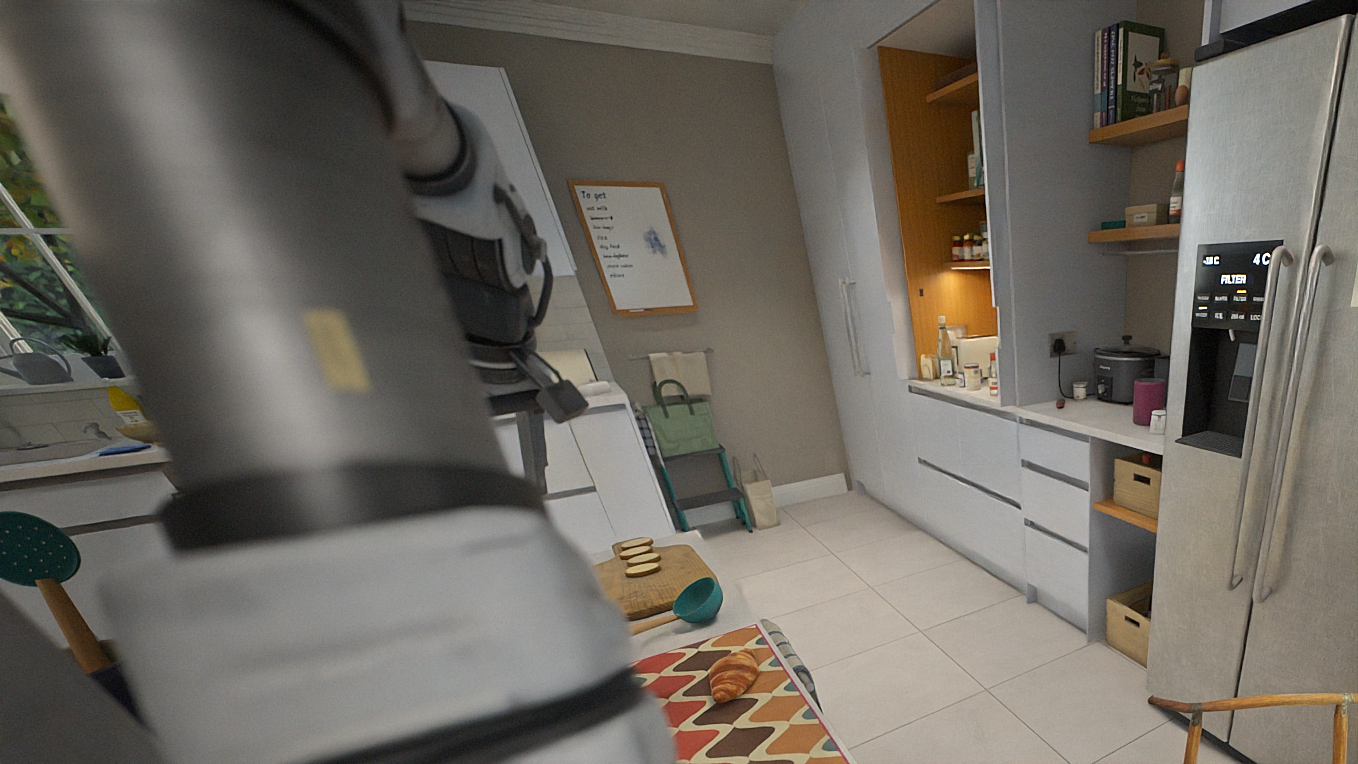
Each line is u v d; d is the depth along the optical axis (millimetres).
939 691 2478
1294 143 1262
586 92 3117
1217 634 1899
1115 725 2260
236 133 140
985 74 2028
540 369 506
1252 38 1477
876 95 2706
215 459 140
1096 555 2555
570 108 3107
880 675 2590
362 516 145
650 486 3476
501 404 532
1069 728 2254
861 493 4659
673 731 801
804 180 3576
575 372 3283
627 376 3679
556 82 3045
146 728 705
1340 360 1330
